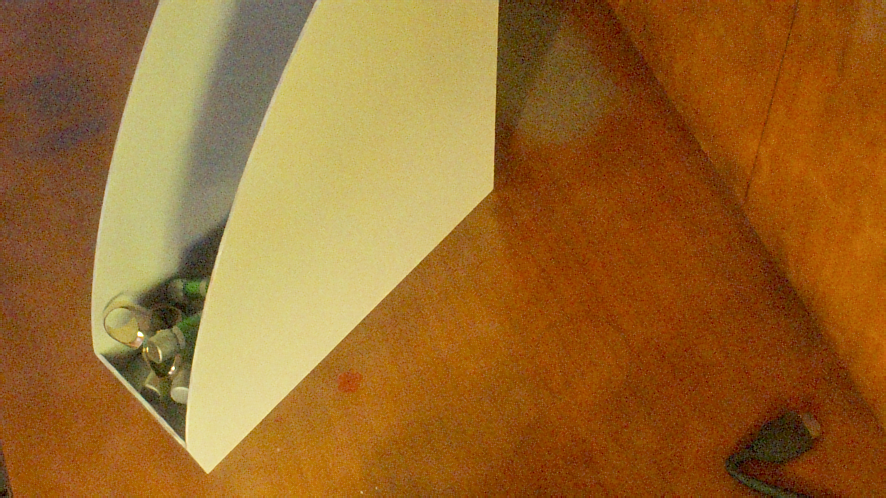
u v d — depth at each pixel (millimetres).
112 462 700
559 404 717
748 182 767
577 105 832
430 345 738
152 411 681
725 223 781
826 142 670
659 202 790
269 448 704
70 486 693
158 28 602
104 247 655
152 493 691
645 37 840
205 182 695
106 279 671
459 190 759
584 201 791
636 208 788
